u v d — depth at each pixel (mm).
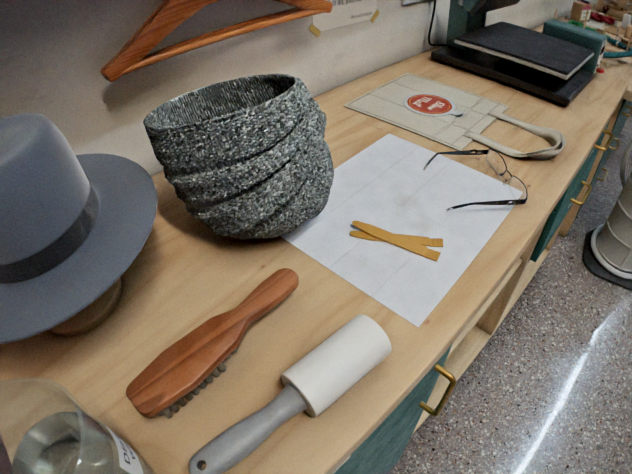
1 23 384
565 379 1197
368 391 380
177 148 420
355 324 384
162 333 436
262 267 509
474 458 1042
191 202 474
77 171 361
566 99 811
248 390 385
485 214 566
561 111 819
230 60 679
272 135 423
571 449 1015
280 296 431
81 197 359
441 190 611
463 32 992
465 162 667
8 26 393
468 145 708
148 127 429
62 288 325
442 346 414
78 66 493
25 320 298
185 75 631
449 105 821
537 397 1164
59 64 471
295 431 352
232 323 404
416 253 513
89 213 370
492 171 646
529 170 647
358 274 494
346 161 677
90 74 513
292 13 680
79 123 536
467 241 528
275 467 326
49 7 421
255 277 497
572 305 1423
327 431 351
